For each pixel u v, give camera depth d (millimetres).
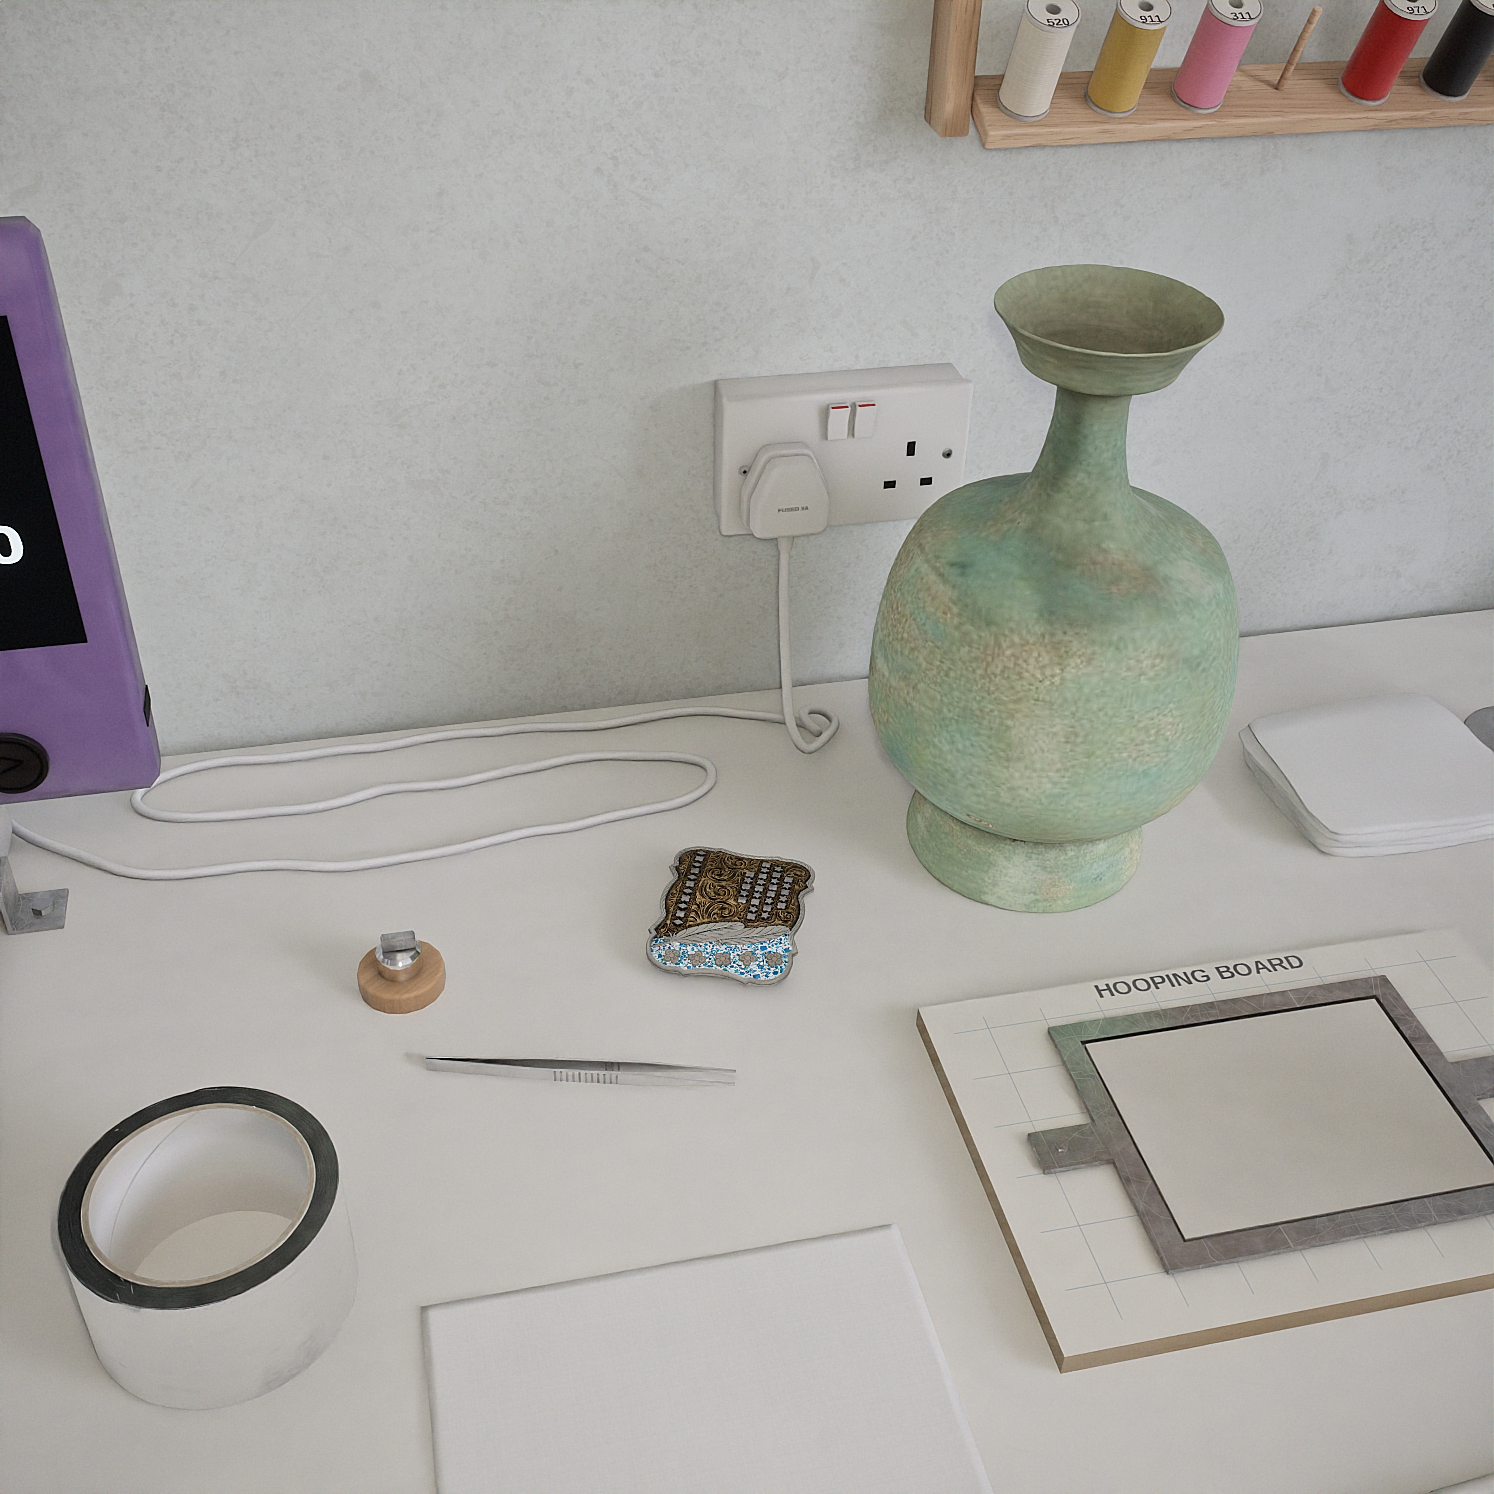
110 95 808
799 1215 764
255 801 987
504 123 857
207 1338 654
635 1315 720
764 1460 670
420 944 879
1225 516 1107
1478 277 1041
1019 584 818
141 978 871
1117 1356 706
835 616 1084
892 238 940
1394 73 886
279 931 901
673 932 890
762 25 857
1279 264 1005
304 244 870
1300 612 1171
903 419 970
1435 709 1049
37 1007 853
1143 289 824
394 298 898
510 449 964
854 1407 689
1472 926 929
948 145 916
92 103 809
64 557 477
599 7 834
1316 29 923
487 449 961
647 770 1019
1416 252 1021
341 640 1014
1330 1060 828
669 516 1014
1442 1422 691
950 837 934
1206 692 838
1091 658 805
